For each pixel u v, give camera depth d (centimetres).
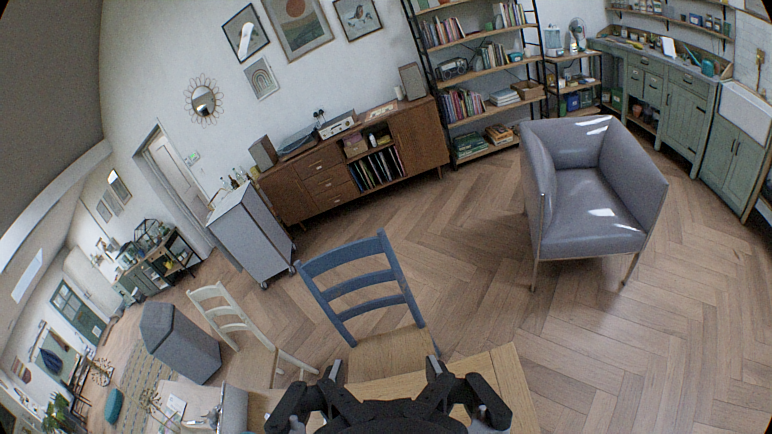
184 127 226.4
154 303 148.7
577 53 175.3
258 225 197.9
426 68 220.8
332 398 12.5
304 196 243.5
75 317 293.6
